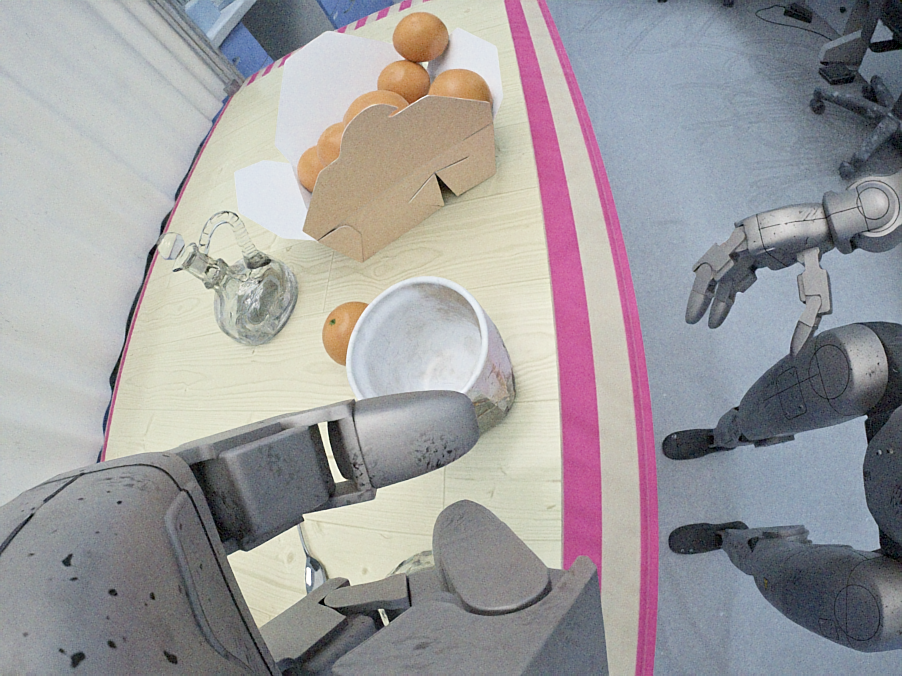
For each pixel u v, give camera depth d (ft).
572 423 0.823
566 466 0.795
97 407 1.560
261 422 0.334
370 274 1.170
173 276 1.690
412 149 0.880
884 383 0.735
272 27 4.591
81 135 1.431
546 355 0.888
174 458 0.196
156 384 1.445
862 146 2.506
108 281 1.687
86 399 1.498
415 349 0.928
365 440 0.313
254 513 0.241
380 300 0.756
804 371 1.012
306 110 1.128
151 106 1.880
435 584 0.337
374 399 0.348
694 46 4.161
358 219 1.024
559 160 1.079
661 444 2.904
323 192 0.849
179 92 2.049
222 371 1.287
